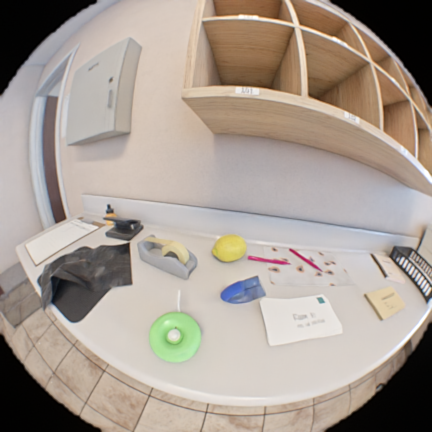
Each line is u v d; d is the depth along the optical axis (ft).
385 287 0.637
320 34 0.201
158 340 0.451
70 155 1.667
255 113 0.615
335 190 1.189
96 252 1.005
